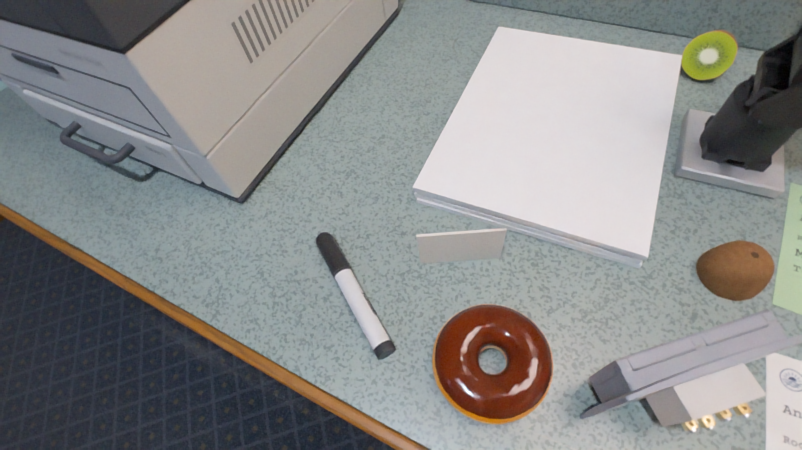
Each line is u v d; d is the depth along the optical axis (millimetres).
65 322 1437
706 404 233
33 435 1241
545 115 422
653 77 433
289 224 416
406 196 417
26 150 529
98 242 433
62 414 1265
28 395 1311
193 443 1178
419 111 479
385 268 378
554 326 333
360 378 329
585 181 374
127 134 408
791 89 296
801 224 353
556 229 352
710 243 354
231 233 418
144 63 287
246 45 362
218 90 353
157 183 468
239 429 1185
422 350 335
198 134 351
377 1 523
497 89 450
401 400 317
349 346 343
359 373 331
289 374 337
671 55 448
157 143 391
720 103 435
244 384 1252
